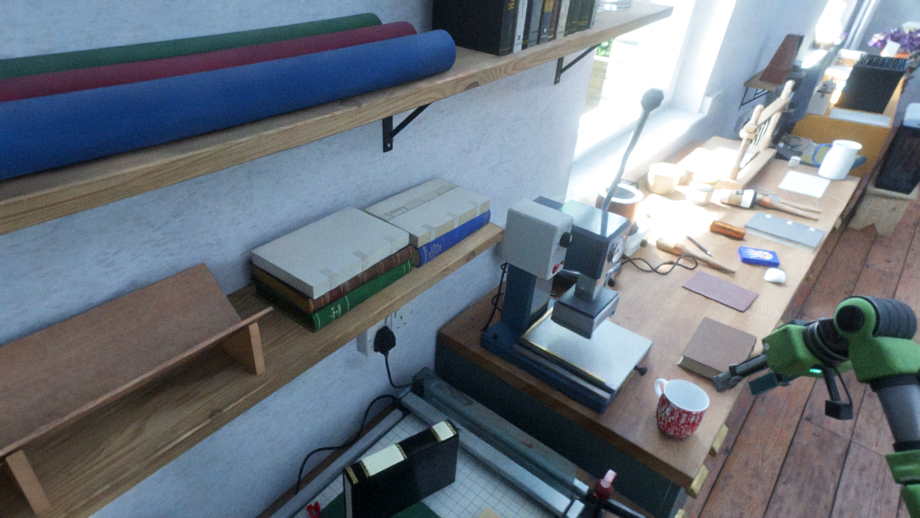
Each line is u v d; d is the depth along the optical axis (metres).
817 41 4.655
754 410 2.501
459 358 1.431
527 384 1.307
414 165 1.114
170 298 0.739
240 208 0.831
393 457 1.023
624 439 1.187
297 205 0.914
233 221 0.830
